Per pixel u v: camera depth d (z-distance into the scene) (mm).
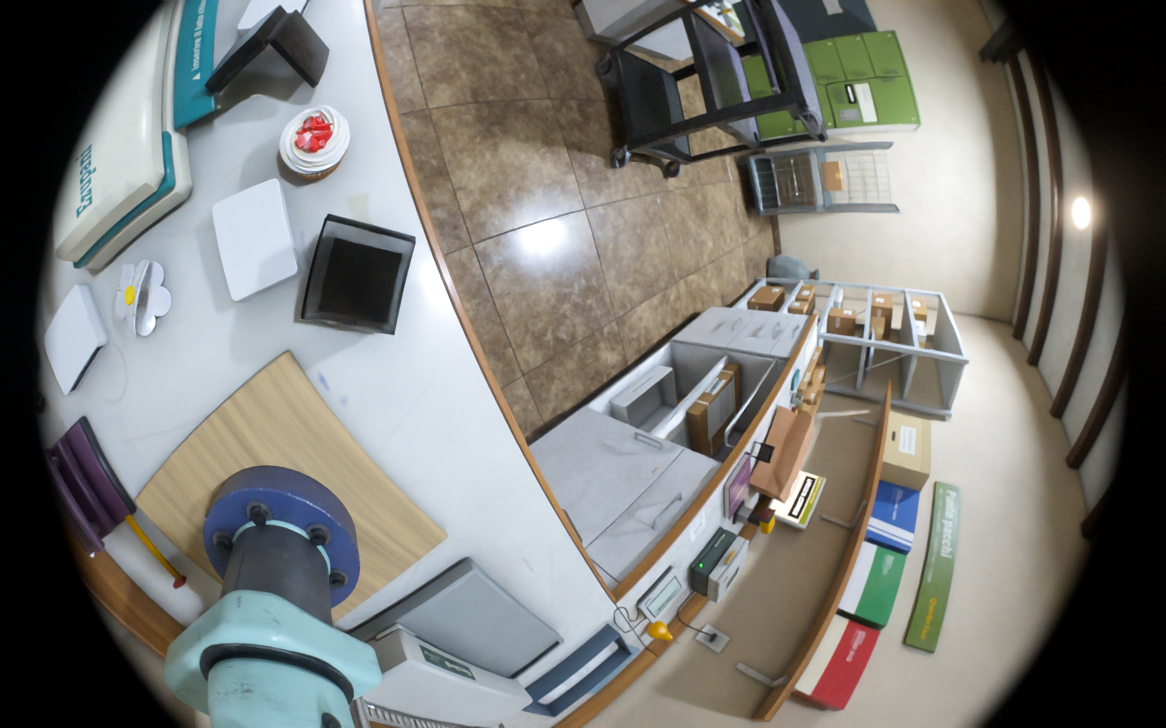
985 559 407
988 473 671
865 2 878
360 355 261
